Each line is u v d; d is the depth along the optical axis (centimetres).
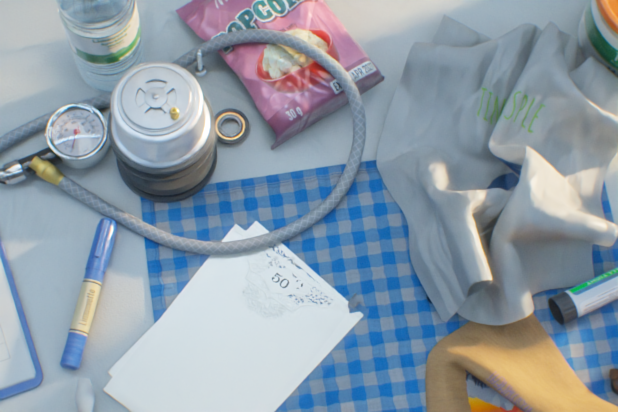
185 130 100.4
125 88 100.8
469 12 117.5
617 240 110.5
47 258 108.6
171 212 110.1
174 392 104.8
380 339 106.9
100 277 106.8
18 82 113.9
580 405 102.1
